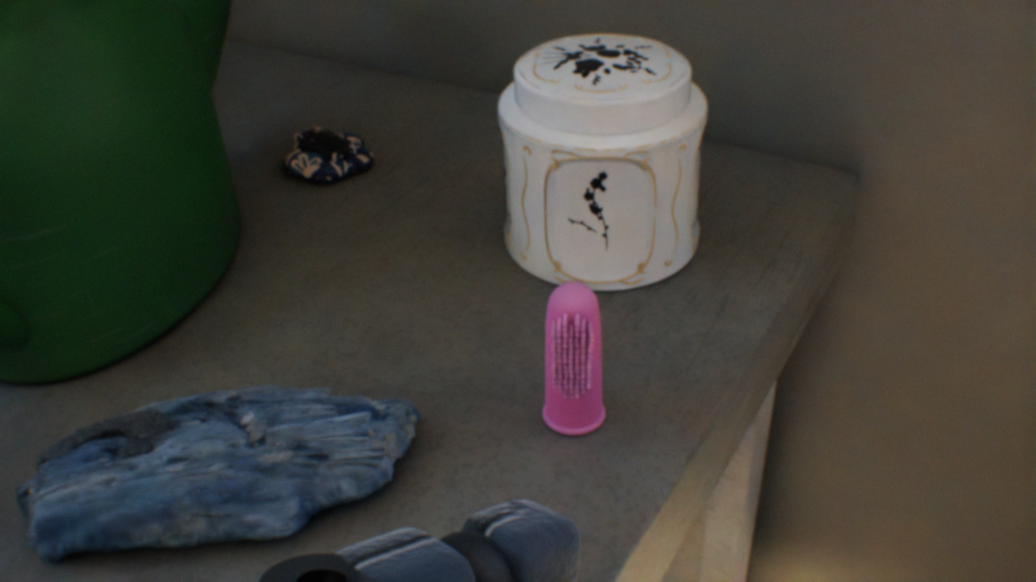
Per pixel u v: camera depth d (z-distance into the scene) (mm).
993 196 439
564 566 152
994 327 471
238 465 281
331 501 289
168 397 344
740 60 470
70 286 332
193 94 365
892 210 469
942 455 525
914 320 493
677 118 360
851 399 538
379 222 430
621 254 373
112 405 341
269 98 540
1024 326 462
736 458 534
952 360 493
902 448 536
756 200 431
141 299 354
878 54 434
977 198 443
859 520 579
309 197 450
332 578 136
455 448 318
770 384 388
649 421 324
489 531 150
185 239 367
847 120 458
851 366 527
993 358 480
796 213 421
